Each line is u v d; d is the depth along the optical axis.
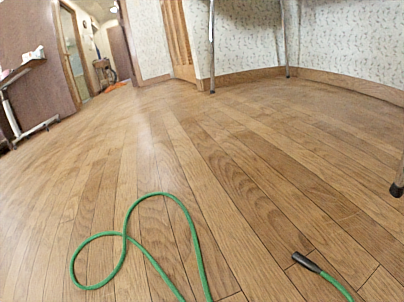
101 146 0.628
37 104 1.440
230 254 0.219
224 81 1.118
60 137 0.951
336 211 0.238
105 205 0.334
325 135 0.438
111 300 0.160
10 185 0.484
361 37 0.598
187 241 0.247
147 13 1.688
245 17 0.968
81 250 0.231
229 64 1.088
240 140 0.485
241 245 0.229
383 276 0.124
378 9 0.427
